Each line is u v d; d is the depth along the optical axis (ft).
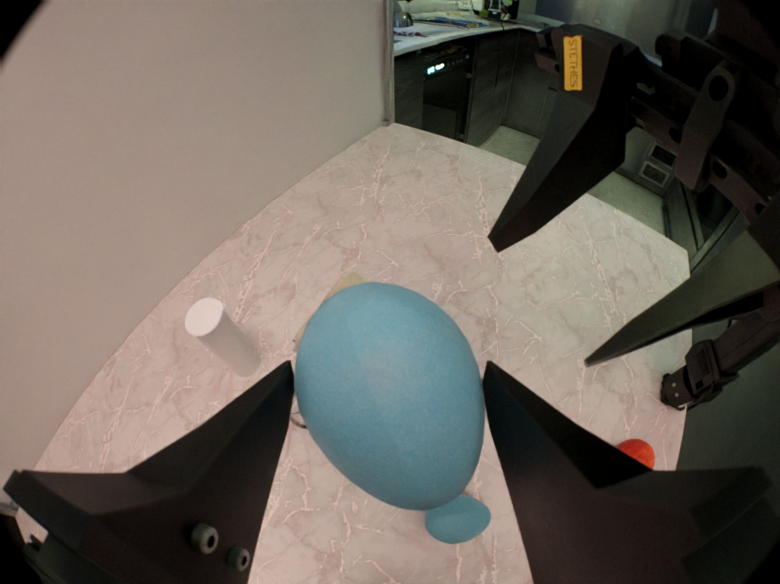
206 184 1.607
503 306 1.621
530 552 0.198
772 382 1.423
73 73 0.617
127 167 1.115
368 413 0.237
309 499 1.087
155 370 1.385
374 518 1.049
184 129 1.298
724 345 0.847
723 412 2.015
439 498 0.254
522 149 7.120
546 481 0.193
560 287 1.691
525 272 1.754
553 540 0.172
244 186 1.870
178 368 1.401
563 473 0.175
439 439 0.241
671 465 1.045
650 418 1.209
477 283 1.709
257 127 1.710
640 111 0.262
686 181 0.246
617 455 0.166
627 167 6.451
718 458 1.755
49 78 0.525
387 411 0.236
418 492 0.245
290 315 1.597
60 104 0.642
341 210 2.066
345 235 1.927
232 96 1.435
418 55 3.214
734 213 2.833
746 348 0.716
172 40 0.938
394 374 0.243
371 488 0.254
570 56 0.244
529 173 0.291
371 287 0.310
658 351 1.423
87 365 1.258
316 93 1.951
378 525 1.032
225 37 1.163
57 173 0.784
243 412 0.220
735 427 1.721
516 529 0.995
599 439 0.186
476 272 1.753
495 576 0.881
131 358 1.415
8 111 0.419
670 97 0.243
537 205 0.304
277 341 1.509
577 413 1.270
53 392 1.044
